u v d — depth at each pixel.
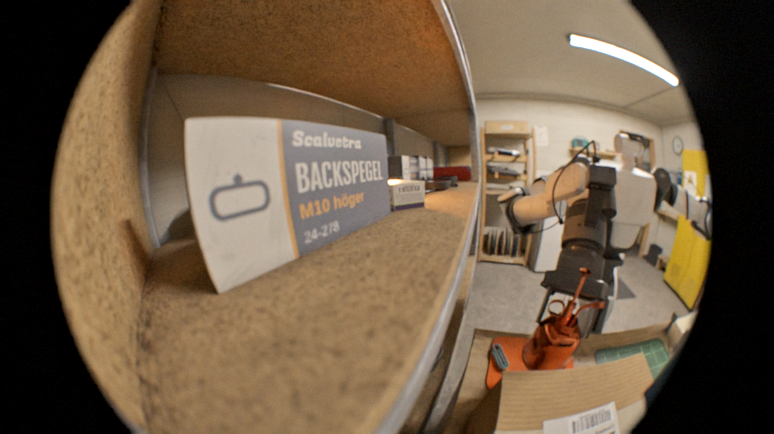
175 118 0.206
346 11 0.182
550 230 1.679
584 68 0.755
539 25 0.562
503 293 1.676
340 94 0.545
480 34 0.903
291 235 0.150
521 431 0.062
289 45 0.244
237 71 0.267
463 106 0.695
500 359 0.263
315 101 0.541
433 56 0.334
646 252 1.027
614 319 0.704
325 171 0.177
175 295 0.083
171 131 0.206
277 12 0.147
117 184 0.057
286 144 0.137
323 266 0.141
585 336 0.132
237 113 0.334
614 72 0.495
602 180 0.122
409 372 0.062
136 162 0.122
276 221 0.137
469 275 0.708
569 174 0.237
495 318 1.370
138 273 0.078
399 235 0.199
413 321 0.080
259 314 0.084
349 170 0.205
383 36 0.262
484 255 2.378
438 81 0.472
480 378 0.244
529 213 0.373
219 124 0.089
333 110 0.618
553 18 0.423
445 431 0.158
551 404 0.072
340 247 0.177
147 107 0.123
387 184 0.276
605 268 0.360
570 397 0.066
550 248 1.710
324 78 0.417
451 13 0.381
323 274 0.129
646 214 0.194
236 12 0.111
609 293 0.351
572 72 0.927
